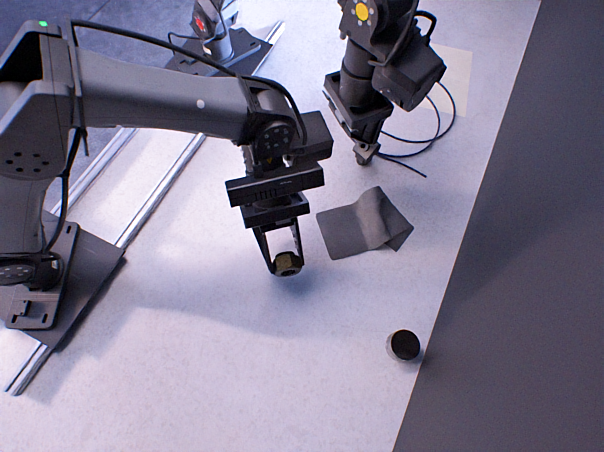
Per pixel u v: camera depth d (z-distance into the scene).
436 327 0.632
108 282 0.660
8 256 0.495
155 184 0.718
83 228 0.699
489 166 0.762
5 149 0.323
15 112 0.297
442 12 0.970
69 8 1.963
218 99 0.393
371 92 0.538
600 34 0.509
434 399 0.504
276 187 0.460
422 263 0.694
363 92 0.531
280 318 0.645
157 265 0.675
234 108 0.400
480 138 0.813
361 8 0.410
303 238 0.706
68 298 0.621
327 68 0.879
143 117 0.364
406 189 0.756
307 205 0.545
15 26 1.898
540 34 0.842
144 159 0.763
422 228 0.723
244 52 0.841
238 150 0.779
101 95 0.326
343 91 0.546
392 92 0.470
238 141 0.445
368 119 0.555
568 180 0.414
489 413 0.360
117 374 0.601
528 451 0.285
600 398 0.242
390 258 0.696
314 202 0.737
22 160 0.340
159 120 0.375
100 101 0.329
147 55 1.850
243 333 0.633
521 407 0.317
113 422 0.574
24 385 0.584
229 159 0.770
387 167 0.775
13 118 0.299
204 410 0.585
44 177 0.369
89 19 1.936
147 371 0.605
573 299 0.314
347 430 0.581
